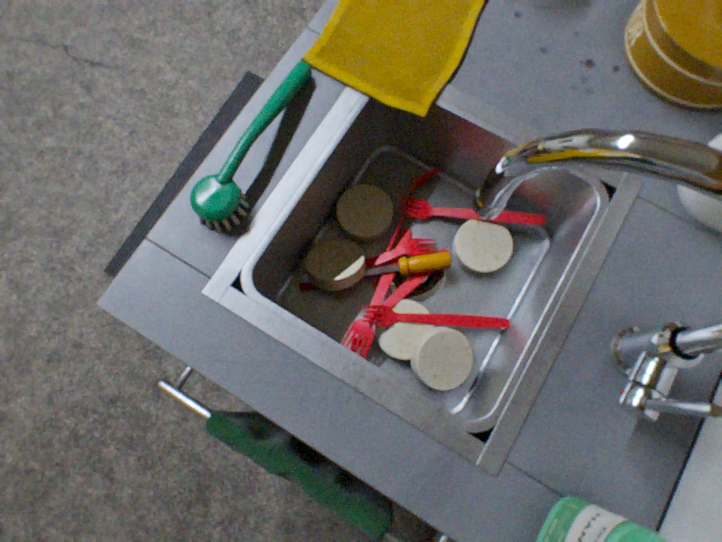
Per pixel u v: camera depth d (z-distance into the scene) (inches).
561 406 19.57
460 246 26.61
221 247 21.45
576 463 19.01
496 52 23.97
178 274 21.15
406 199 27.36
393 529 50.54
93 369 55.09
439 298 26.75
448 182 28.55
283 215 21.78
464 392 25.43
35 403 54.17
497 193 14.30
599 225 21.50
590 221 21.71
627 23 24.04
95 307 56.96
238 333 20.45
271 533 50.55
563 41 24.10
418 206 27.61
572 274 20.95
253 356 20.20
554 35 24.20
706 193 9.89
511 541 18.31
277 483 51.80
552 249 26.51
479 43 24.11
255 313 20.61
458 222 27.90
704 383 19.76
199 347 20.31
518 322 24.35
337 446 19.25
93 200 60.50
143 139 62.66
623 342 19.65
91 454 52.72
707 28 20.69
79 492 51.74
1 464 52.53
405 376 25.67
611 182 22.03
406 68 23.56
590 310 20.58
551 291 21.37
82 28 67.23
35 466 52.45
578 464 19.00
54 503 51.48
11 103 64.22
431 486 18.84
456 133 24.43
